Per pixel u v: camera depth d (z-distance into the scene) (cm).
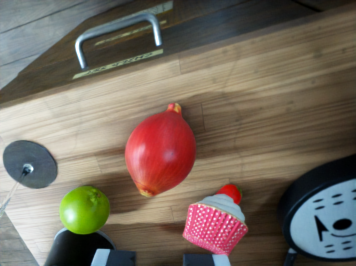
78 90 32.1
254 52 27.0
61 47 62.2
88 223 36.4
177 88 30.2
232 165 34.4
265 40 26.3
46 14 104.1
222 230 32.6
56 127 35.3
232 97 29.8
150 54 34.6
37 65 53.8
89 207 35.7
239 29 31.3
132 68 31.2
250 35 27.5
